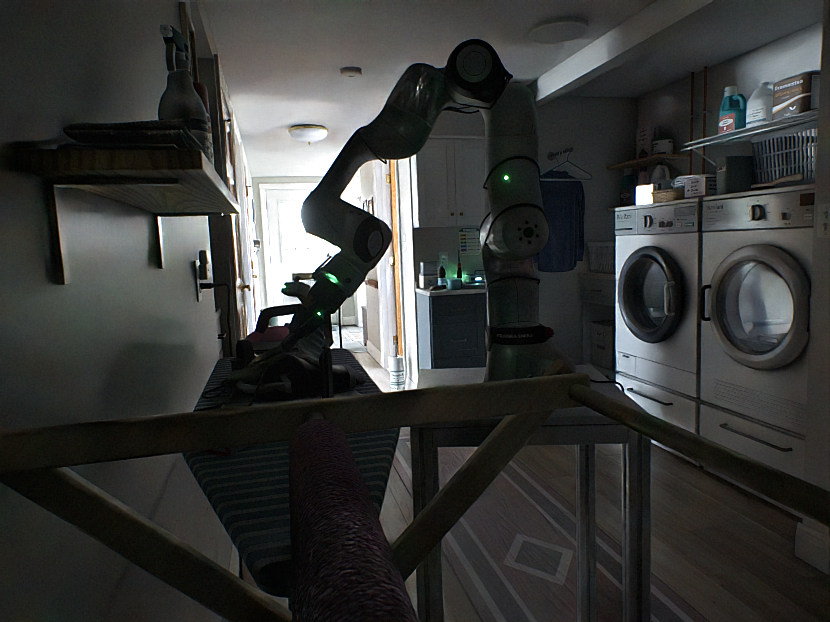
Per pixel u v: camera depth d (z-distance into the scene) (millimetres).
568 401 414
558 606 1867
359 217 1195
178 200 831
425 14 2713
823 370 1977
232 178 3655
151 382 960
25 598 463
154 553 365
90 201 698
